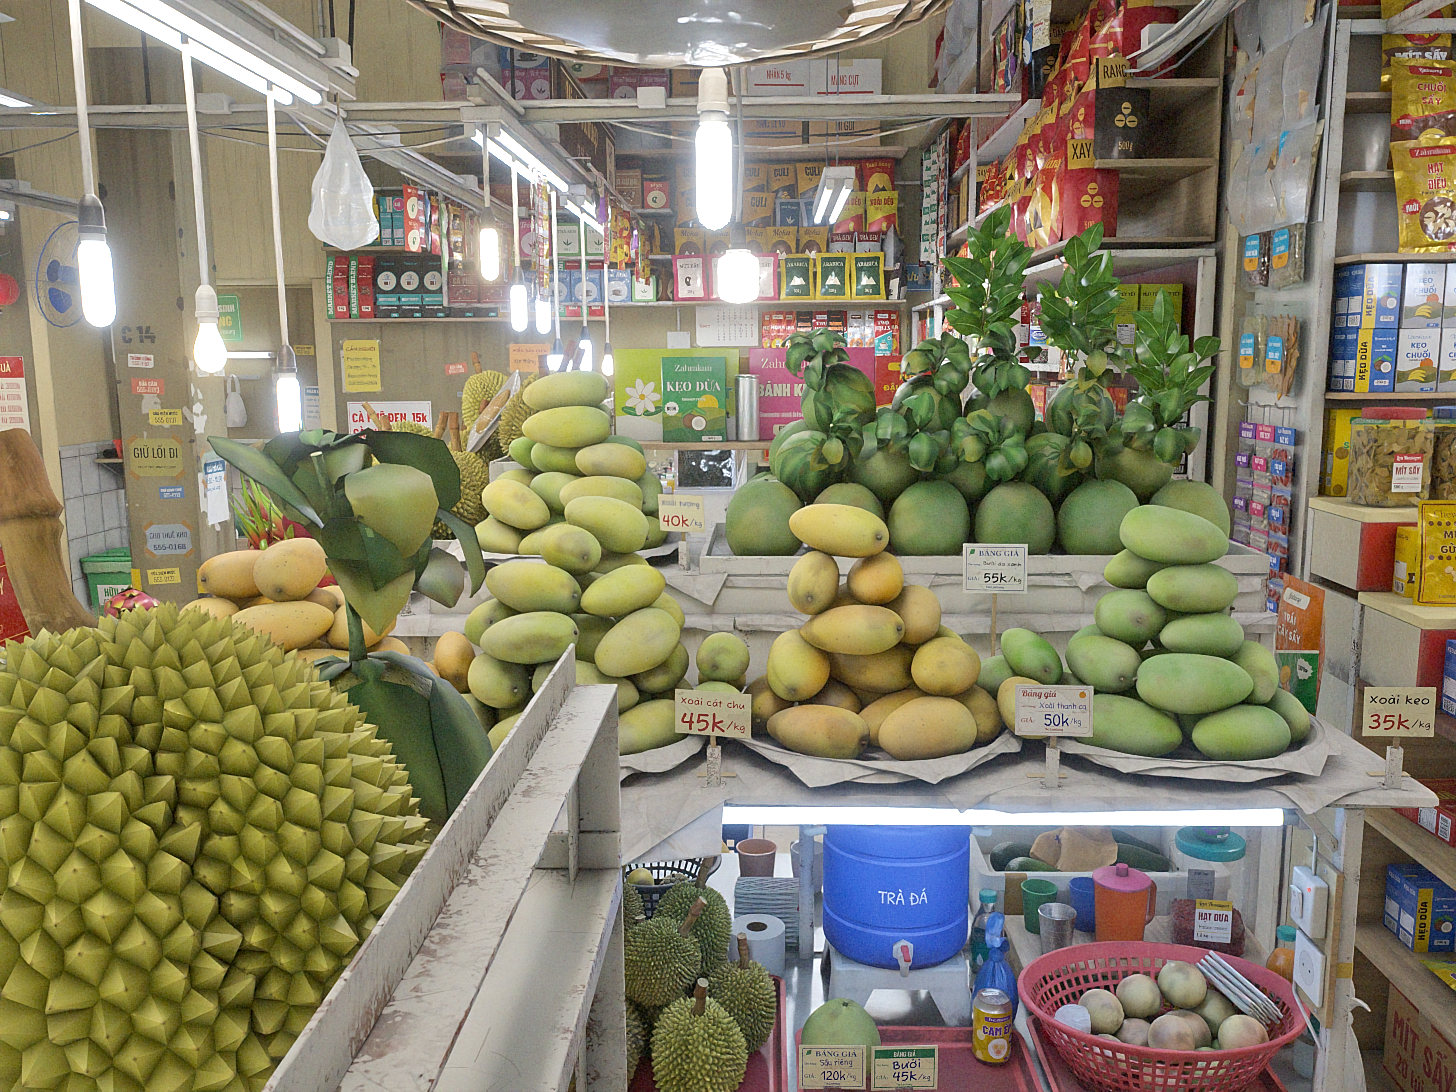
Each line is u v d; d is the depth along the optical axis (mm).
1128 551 1992
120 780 412
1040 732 1773
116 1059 395
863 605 1923
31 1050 390
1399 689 1743
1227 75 3098
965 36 5755
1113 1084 1908
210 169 6919
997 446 2317
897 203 6661
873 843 2092
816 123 6477
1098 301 2714
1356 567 2536
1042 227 3468
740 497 2368
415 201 4723
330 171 6882
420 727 635
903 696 1954
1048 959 2110
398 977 402
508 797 573
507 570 1927
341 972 440
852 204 6622
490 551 2461
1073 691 1751
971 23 5666
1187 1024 1933
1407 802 1738
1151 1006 2001
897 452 2280
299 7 6766
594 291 6699
